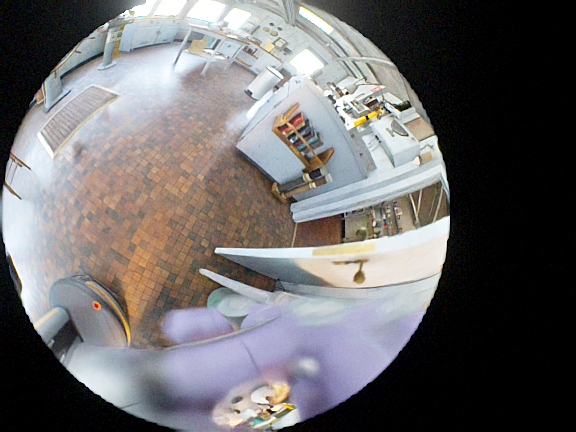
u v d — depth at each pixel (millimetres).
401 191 453
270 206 1417
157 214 877
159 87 1066
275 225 1396
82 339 195
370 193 757
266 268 811
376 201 711
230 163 1280
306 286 944
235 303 57
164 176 952
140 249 772
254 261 733
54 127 366
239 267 1091
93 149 675
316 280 663
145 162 895
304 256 392
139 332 588
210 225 1051
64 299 242
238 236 1150
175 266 860
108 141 750
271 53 1923
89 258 567
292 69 2166
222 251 906
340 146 776
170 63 1237
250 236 1209
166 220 900
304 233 1658
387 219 1682
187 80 1296
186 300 831
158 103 1029
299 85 594
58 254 413
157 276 784
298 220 1530
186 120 1147
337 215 2609
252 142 1173
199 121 1220
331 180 999
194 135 1154
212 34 746
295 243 1516
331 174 1044
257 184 1392
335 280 526
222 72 1785
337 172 987
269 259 565
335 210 1111
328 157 830
